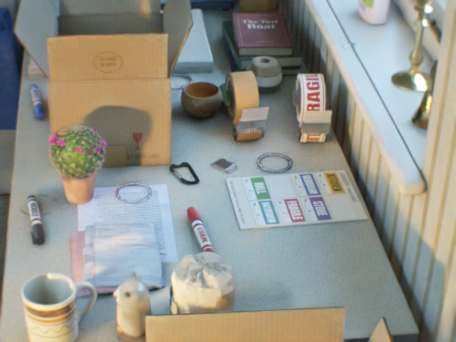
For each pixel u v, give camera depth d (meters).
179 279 1.482
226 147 1.994
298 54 2.255
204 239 1.704
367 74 1.877
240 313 1.375
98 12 2.061
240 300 1.599
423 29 1.779
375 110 1.749
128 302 1.461
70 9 2.053
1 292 2.763
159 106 1.856
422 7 1.754
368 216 1.805
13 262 1.664
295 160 1.960
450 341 1.488
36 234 1.702
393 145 1.650
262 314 1.379
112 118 1.861
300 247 1.722
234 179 1.890
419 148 1.644
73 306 1.467
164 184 1.876
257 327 1.385
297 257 1.698
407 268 1.693
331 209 1.814
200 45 2.322
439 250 1.523
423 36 1.968
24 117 2.076
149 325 1.367
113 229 1.723
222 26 2.405
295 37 2.551
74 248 1.692
